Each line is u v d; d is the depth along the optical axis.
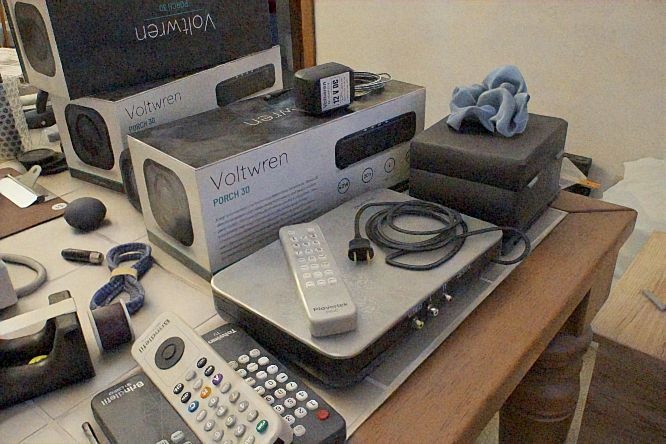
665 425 0.983
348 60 2.241
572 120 1.797
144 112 0.838
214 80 0.937
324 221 0.677
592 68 1.703
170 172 0.635
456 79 1.988
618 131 1.725
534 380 0.851
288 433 0.438
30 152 0.967
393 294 0.552
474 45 1.901
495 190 0.676
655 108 1.640
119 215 0.815
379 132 0.767
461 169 0.690
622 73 1.658
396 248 0.608
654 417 0.990
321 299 0.517
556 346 0.813
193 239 0.653
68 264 0.711
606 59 1.670
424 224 0.664
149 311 0.626
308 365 0.512
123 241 0.754
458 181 0.699
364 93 0.776
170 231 0.690
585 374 1.586
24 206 0.838
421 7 1.966
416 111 0.806
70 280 0.681
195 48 0.911
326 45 2.279
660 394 0.967
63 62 0.775
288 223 0.706
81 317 0.621
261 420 0.436
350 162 0.747
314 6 2.243
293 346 0.517
